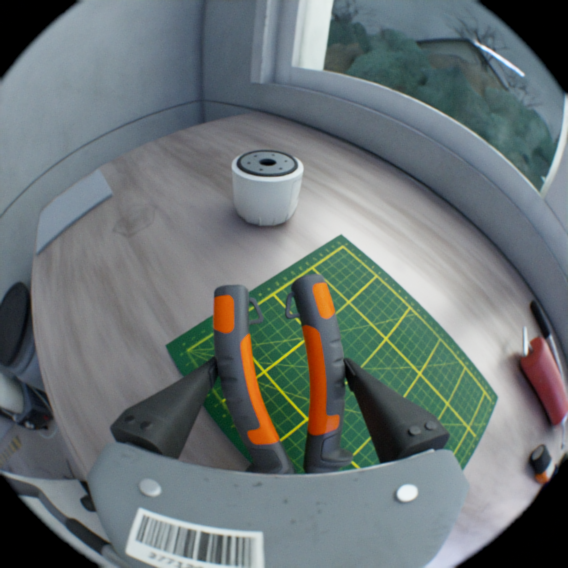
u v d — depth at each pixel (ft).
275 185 0.683
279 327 0.622
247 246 0.796
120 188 1.003
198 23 1.297
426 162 1.156
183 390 0.268
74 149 1.554
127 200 0.935
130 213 0.876
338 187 1.079
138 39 1.022
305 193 1.016
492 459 0.304
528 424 0.323
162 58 1.507
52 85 0.619
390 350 0.596
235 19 1.130
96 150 1.833
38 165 1.205
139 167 1.141
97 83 1.158
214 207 0.912
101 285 0.650
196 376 0.317
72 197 0.949
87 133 1.565
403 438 0.166
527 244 0.765
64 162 1.538
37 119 0.778
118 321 0.586
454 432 0.421
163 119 2.268
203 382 0.316
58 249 0.727
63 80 0.710
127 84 1.491
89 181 1.047
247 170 0.679
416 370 0.558
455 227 1.034
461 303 0.723
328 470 0.293
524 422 0.344
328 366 0.356
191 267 0.727
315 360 0.365
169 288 0.674
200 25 1.345
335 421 0.328
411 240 0.902
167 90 1.961
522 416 0.370
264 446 0.307
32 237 1.618
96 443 0.346
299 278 0.403
